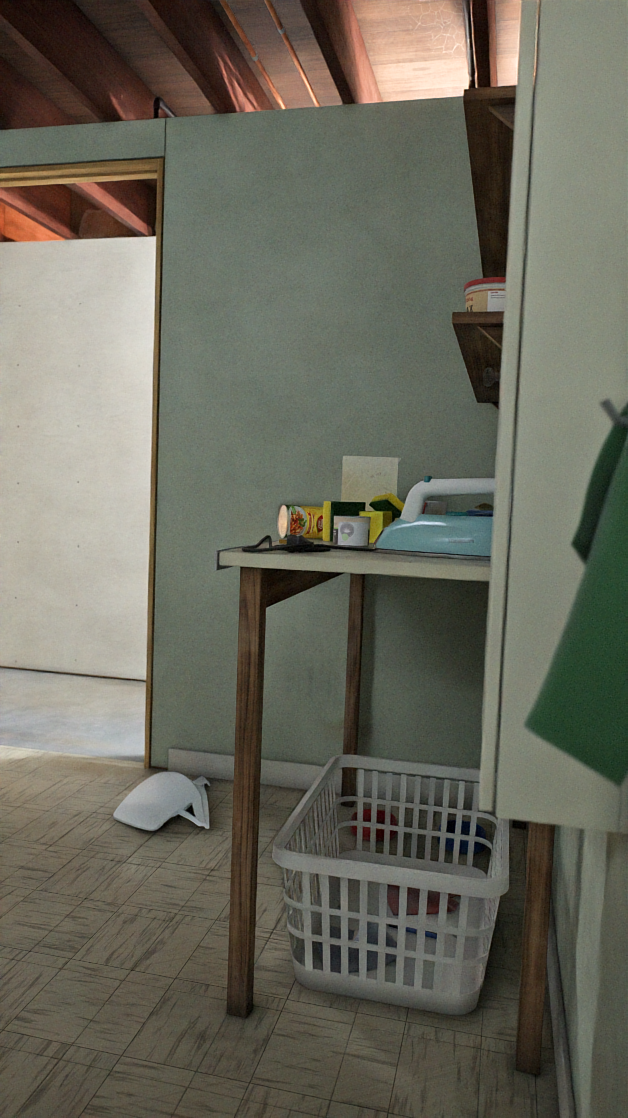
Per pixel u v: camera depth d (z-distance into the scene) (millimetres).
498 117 1312
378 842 2258
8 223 4114
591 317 827
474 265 2418
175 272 2638
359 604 2454
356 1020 1489
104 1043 1402
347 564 1352
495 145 1448
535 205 832
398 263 2470
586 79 813
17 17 2138
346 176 2489
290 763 2642
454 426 2462
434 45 2556
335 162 2494
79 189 3275
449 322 2446
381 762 2087
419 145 2433
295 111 2513
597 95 812
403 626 2539
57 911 1829
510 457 856
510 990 1598
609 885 978
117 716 3394
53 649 4111
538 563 855
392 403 2502
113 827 2291
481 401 2343
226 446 2636
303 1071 1353
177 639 2720
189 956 1672
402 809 2069
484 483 1442
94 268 3924
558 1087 1315
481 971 1573
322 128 2497
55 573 4080
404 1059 1391
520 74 830
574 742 637
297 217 2533
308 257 2533
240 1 2365
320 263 2525
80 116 3142
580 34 812
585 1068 1102
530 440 848
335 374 2537
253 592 1425
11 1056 1362
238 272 2589
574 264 827
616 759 632
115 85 2662
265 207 2555
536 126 827
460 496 2472
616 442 676
